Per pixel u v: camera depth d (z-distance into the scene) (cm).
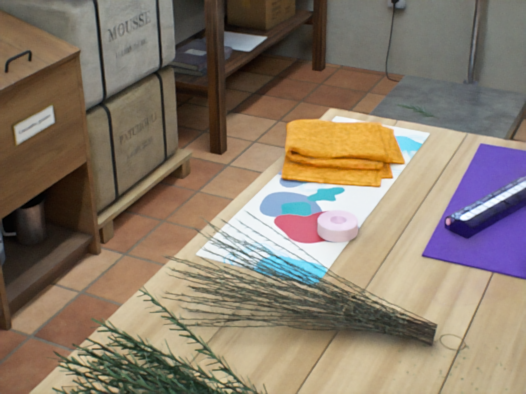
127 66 297.4
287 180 167.4
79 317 265.4
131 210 323.5
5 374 242.3
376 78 442.3
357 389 115.2
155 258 294.5
